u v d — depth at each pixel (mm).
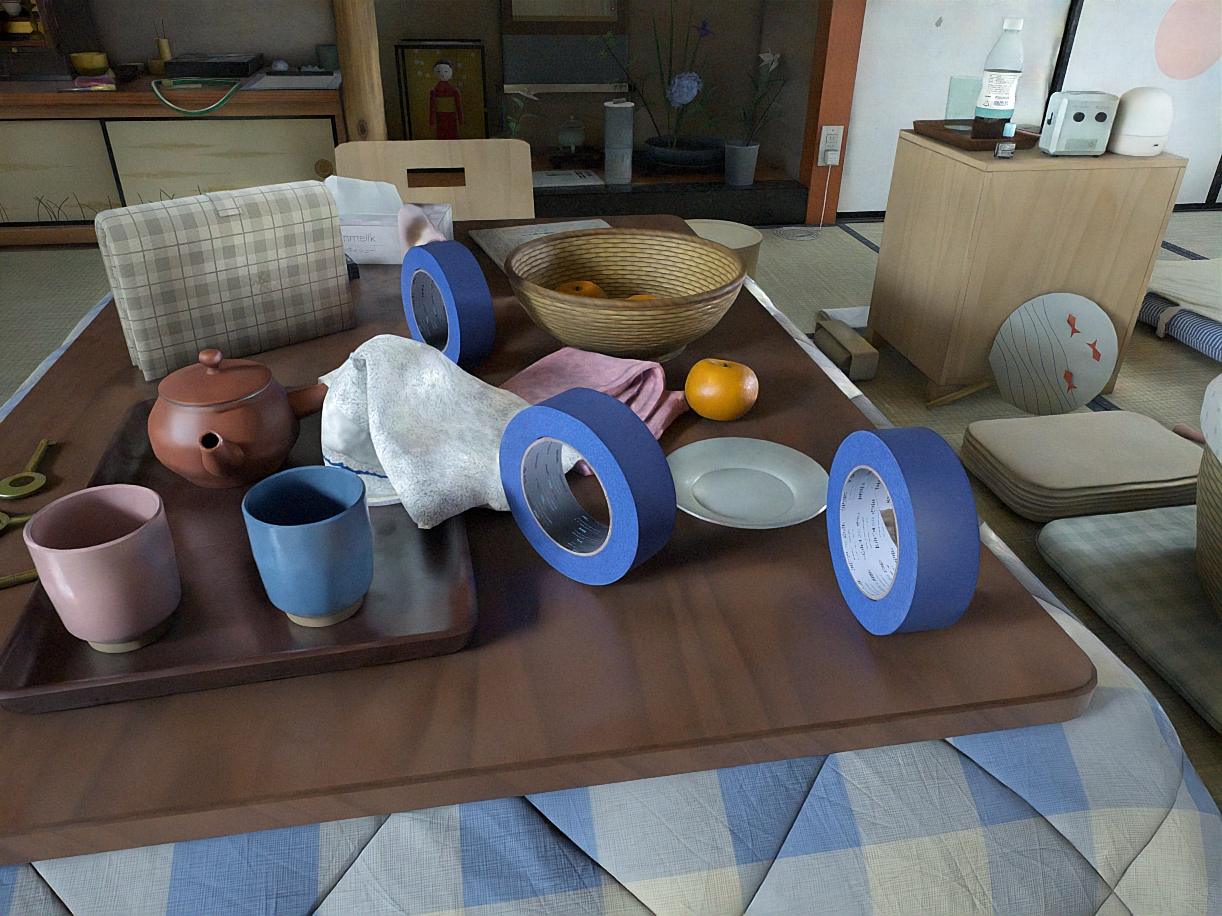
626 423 528
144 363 824
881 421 865
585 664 514
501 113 3161
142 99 2454
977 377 1761
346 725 471
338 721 473
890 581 550
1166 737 543
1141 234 1666
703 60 3221
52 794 430
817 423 781
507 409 715
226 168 2630
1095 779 510
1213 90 2984
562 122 3085
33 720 471
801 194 2894
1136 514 1363
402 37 3013
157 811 425
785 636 538
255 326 879
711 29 3173
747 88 3297
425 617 537
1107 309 1736
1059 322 1699
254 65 2802
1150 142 1601
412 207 1058
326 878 442
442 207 1208
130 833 425
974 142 1616
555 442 585
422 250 805
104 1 2814
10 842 415
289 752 455
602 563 554
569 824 467
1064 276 1682
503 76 3109
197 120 2554
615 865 457
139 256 784
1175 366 1972
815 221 2949
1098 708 538
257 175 2655
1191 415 1762
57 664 497
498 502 633
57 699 466
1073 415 1585
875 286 1986
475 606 524
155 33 2881
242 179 2653
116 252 773
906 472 480
